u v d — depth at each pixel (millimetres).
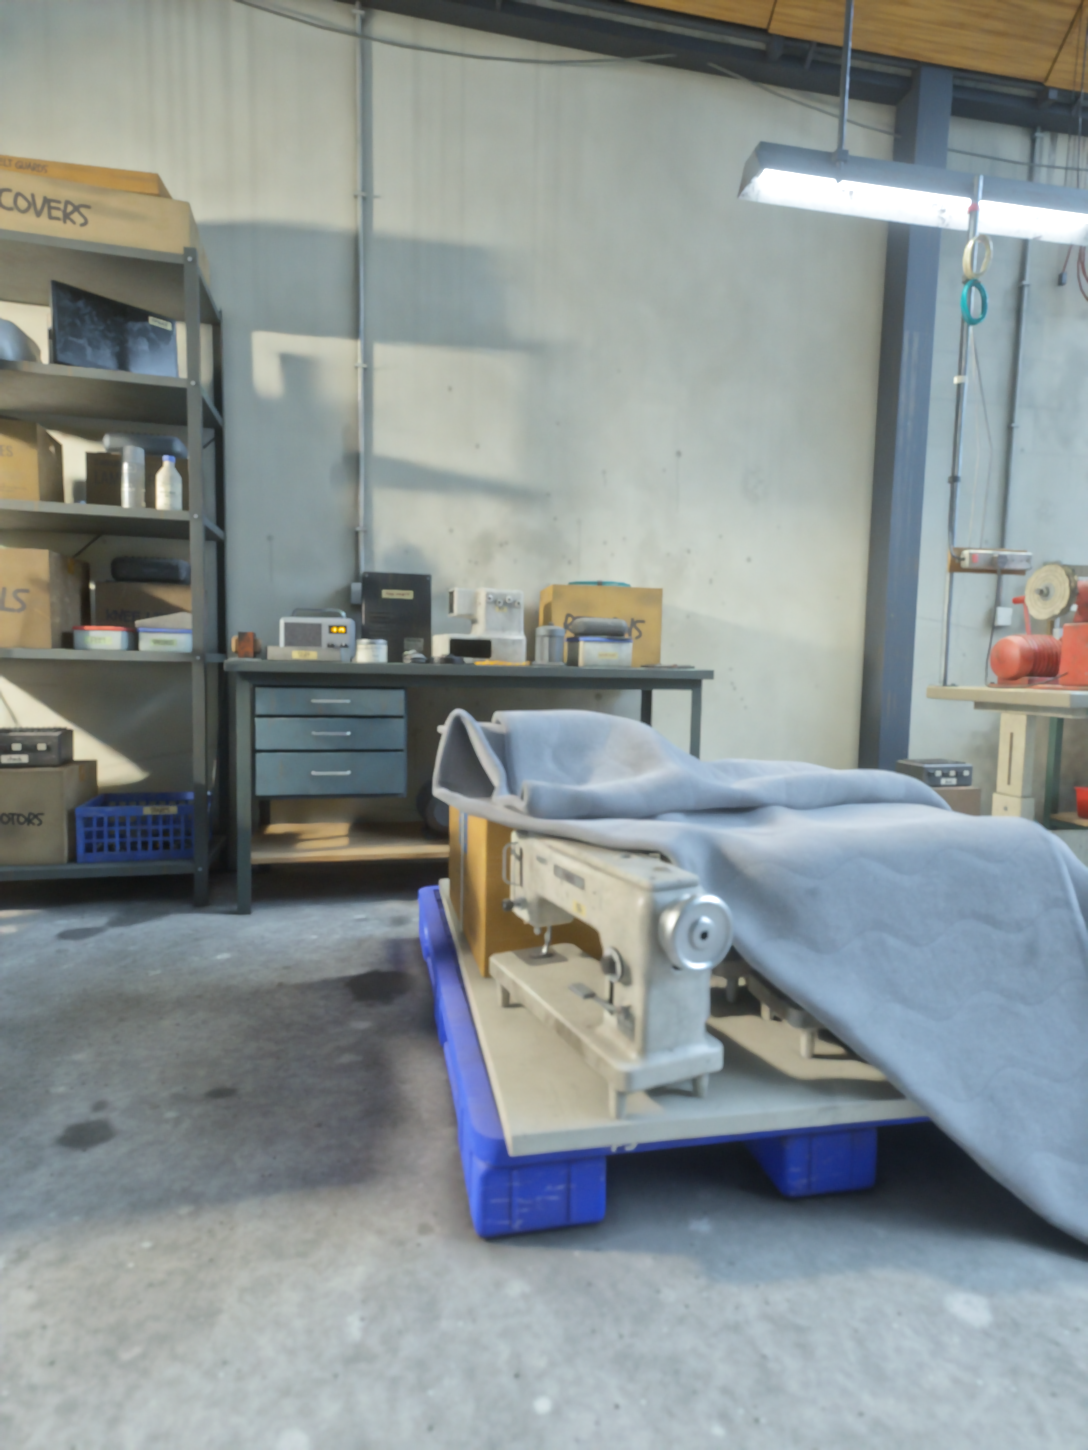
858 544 3592
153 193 2506
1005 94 3465
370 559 3153
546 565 3302
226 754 3072
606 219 3250
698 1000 1158
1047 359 3720
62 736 2683
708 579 3455
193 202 2934
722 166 3334
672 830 1290
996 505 3723
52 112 2826
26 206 2437
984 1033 1264
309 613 3119
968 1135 1190
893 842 1332
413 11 3020
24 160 2456
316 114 2999
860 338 3520
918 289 3396
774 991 1379
